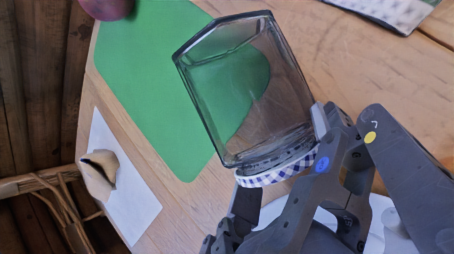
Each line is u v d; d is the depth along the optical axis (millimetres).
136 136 310
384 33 120
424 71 113
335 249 53
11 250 883
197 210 269
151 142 286
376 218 115
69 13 666
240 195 150
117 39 283
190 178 257
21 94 733
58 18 637
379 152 56
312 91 158
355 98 141
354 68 137
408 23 106
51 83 782
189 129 239
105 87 335
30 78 714
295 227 63
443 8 103
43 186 942
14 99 715
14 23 579
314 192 68
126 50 275
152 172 308
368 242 143
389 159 51
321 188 69
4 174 920
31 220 997
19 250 899
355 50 133
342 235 76
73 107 954
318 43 147
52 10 606
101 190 342
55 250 964
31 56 663
